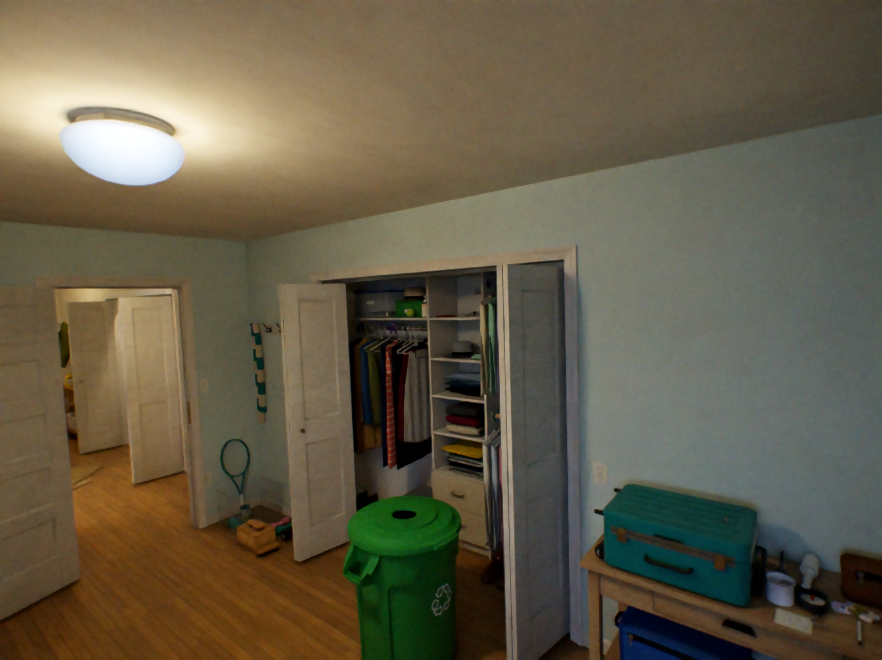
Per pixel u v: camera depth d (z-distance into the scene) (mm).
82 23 964
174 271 3761
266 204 2732
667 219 2080
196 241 3894
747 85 1369
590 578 1936
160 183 2199
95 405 6222
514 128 1649
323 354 3442
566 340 2406
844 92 1443
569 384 2411
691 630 1918
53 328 3106
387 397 3602
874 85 1400
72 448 6426
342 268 3440
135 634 2681
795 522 1875
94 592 3099
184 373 3871
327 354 3464
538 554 2367
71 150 1384
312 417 3397
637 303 2185
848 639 1454
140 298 4977
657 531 1760
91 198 2439
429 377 3533
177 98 1321
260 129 1574
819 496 1822
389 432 3623
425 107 1443
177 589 3099
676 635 1893
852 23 1065
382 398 3650
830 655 1471
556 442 2448
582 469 2412
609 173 2219
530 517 2314
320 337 3422
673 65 1232
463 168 2129
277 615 2802
